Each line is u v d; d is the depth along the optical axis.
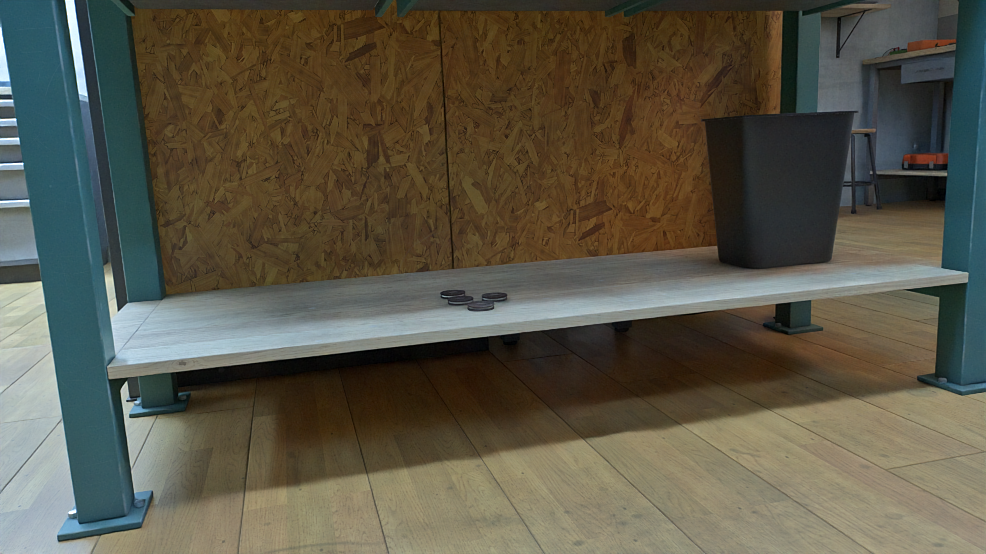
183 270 1.524
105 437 0.992
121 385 1.072
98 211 3.570
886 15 4.697
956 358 1.380
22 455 1.278
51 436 1.360
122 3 1.208
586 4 1.434
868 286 1.285
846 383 1.447
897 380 1.452
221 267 1.542
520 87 1.651
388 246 1.628
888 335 1.769
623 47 1.701
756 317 2.000
